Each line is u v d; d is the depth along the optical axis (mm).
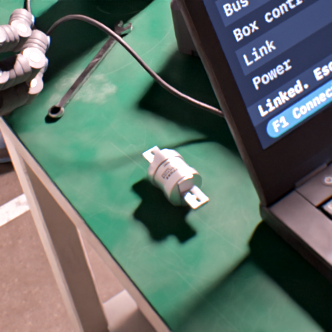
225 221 634
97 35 817
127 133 717
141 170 684
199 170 674
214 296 590
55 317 1470
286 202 608
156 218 647
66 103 752
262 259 605
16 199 1679
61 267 1089
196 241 625
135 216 652
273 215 604
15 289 1526
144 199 662
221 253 614
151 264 618
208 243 622
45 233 1048
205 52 576
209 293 592
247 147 596
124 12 836
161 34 802
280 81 603
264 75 597
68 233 1065
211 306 584
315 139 620
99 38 813
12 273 1552
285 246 610
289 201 609
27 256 1574
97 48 803
